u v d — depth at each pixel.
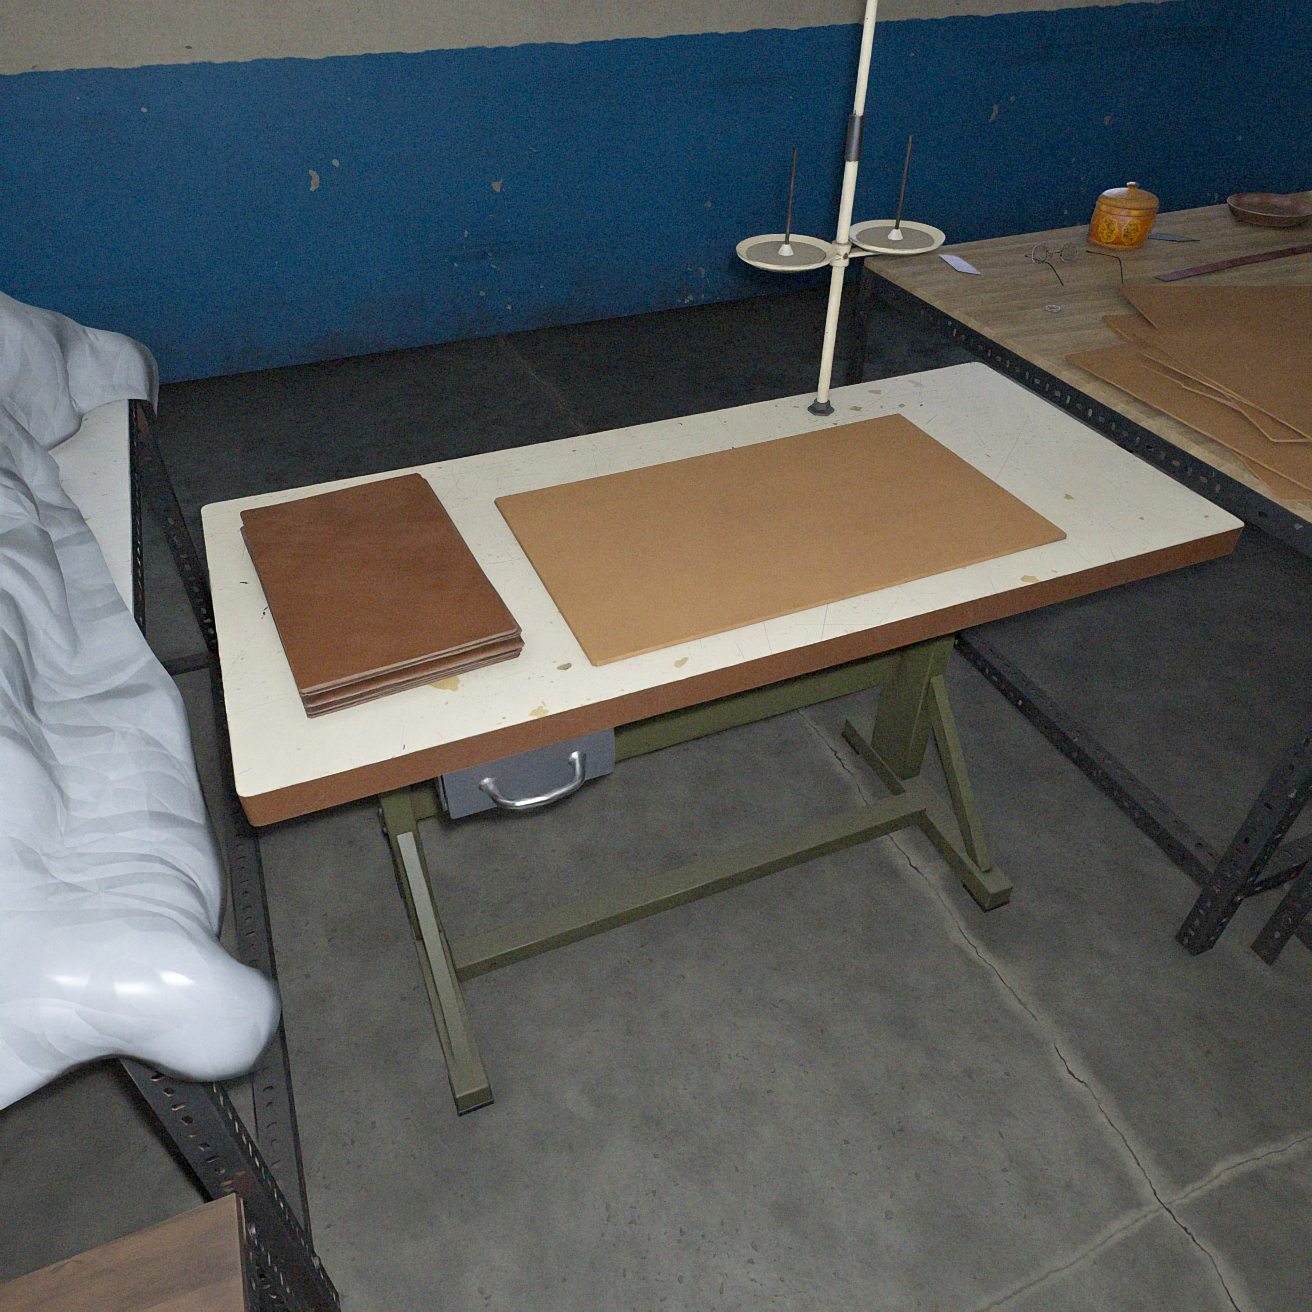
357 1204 1.330
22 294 2.990
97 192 2.909
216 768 1.946
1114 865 1.770
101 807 0.833
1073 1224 1.315
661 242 3.657
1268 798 1.416
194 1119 0.854
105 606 1.064
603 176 3.434
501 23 3.044
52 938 0.706
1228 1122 1.420
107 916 0.734
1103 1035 1.520
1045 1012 1.549
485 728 0.942
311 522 1.158
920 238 1.335
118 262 3.034
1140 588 2.421
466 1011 1.490
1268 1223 1.319
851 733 1.981
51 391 1.321
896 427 1.412
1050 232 2.119
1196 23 3.976
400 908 1.693
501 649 1.002
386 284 3.371
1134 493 1.283
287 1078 1.297
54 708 0.912
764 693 1.655
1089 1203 1.335
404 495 1.206
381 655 0.970
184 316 3.193
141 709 0.940
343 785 0.909
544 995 1.567
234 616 1.075
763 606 1.083
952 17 3.576
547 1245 1.292
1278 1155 1.386
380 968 1.604
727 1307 1.239
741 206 3.694
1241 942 1.649
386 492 1.211
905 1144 1.392
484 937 1.568
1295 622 2.318
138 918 0.739
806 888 1.728
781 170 3.670
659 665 1.014
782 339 3.613
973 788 1.911
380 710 0.961
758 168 3.631
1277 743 2.010
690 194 3.591
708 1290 1.253
